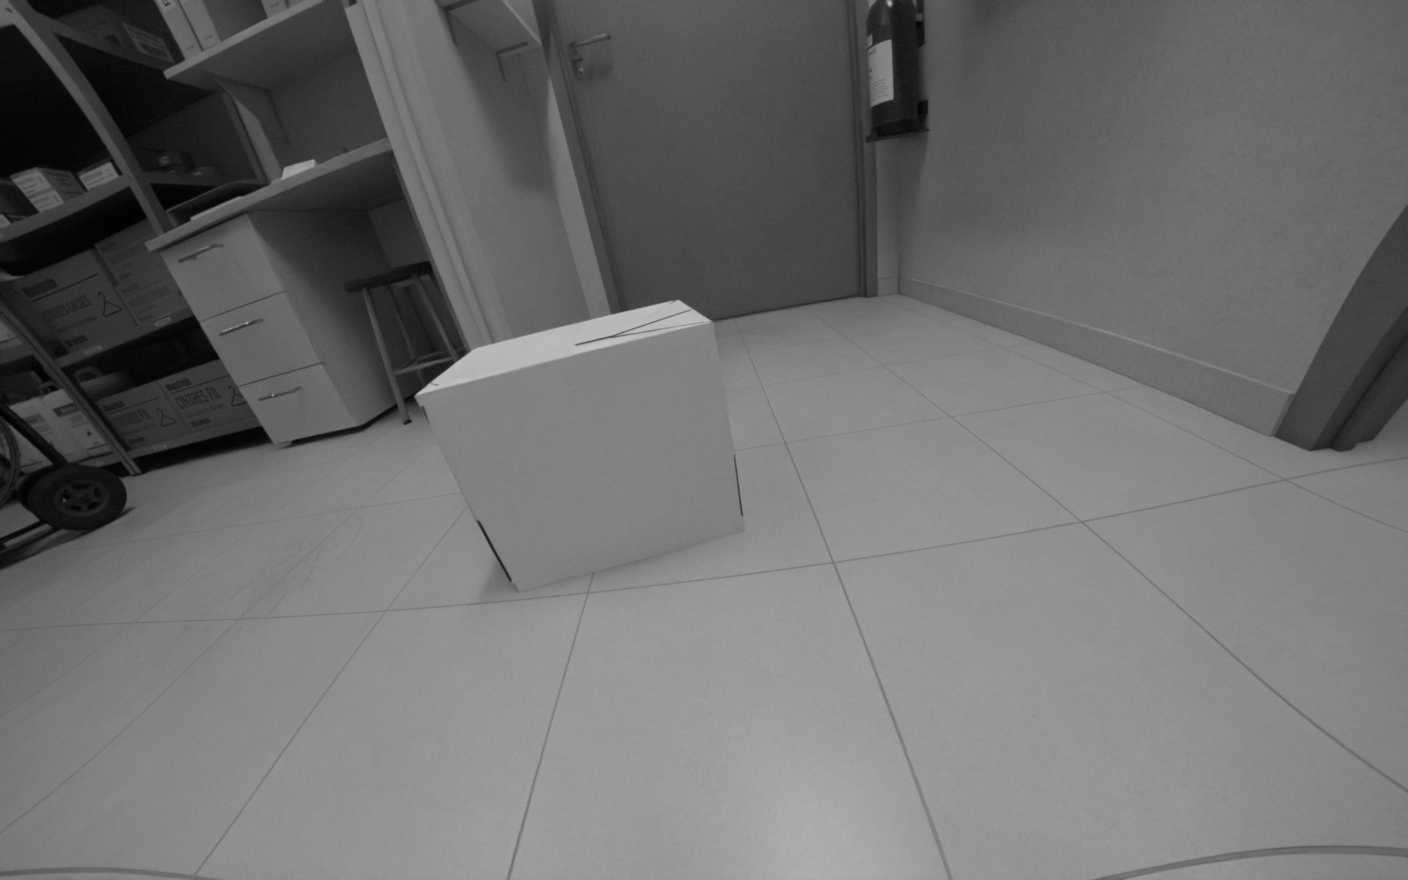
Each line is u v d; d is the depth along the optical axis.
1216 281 0.517
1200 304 0.547
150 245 1.001
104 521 1.055
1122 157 0.621
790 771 0.290
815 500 0.572
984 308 1.104
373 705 0.397
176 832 0.293
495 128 1.052
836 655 0.366
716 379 0.444
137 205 1.148
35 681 0.491
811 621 0.404
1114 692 0.280
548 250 1.339
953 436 0.644
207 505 1.021
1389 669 0.236
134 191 1.015
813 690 0.342
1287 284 0.430
